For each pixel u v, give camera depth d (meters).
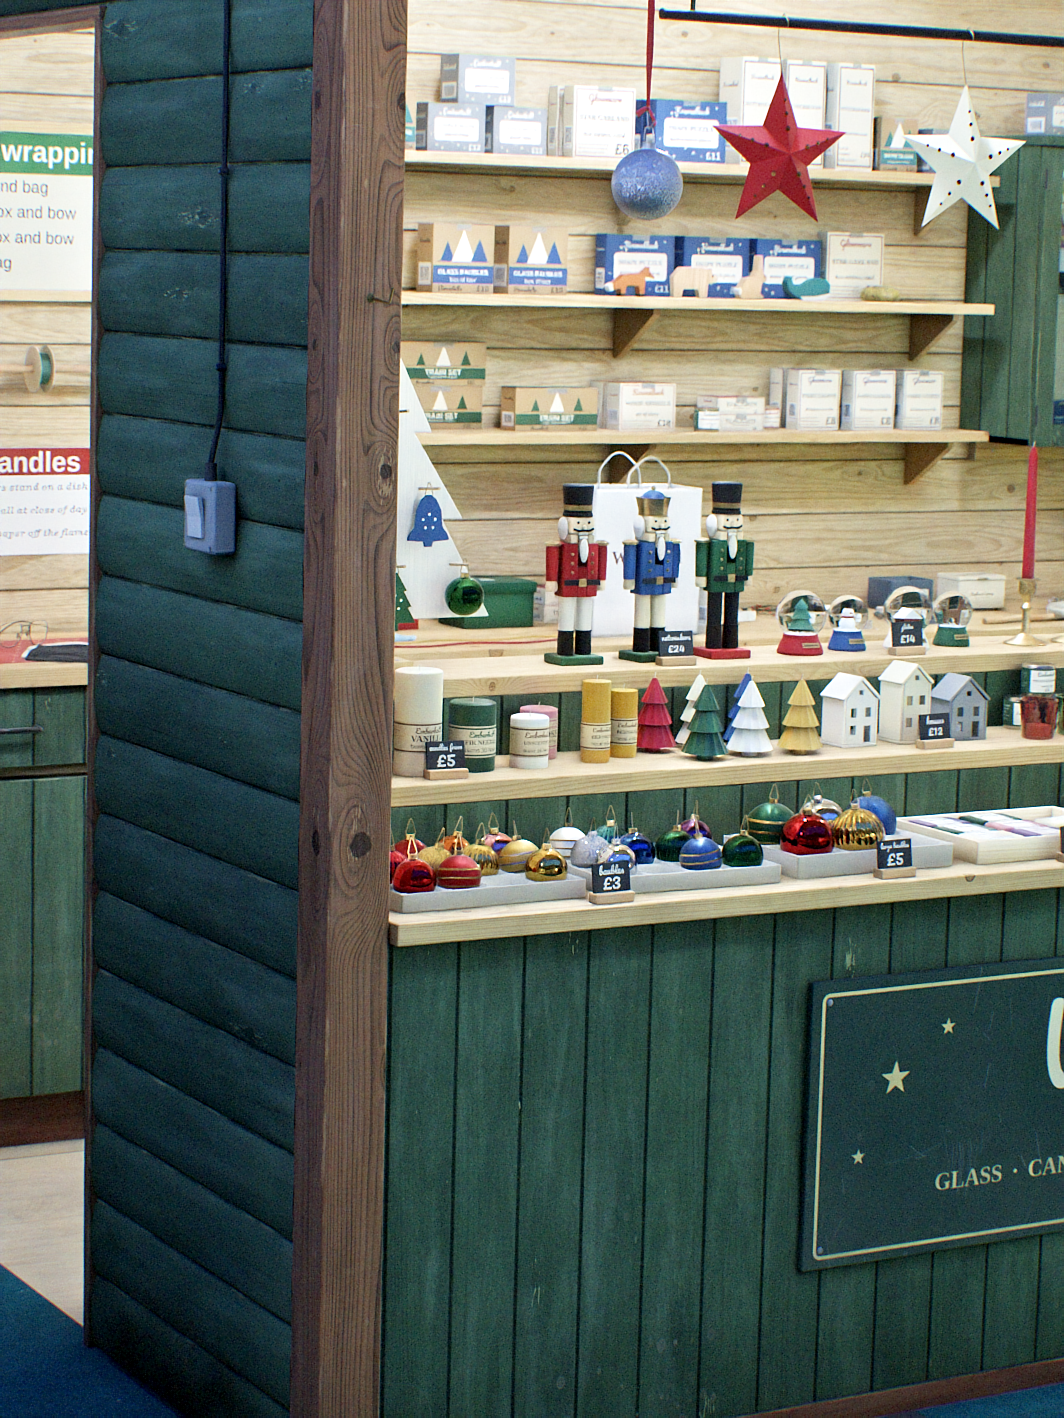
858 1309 4.764
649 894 4.516
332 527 4.173
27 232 6.380
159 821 4.698
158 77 4.605
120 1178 4.875
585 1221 4.509
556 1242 4.490
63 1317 5.152
